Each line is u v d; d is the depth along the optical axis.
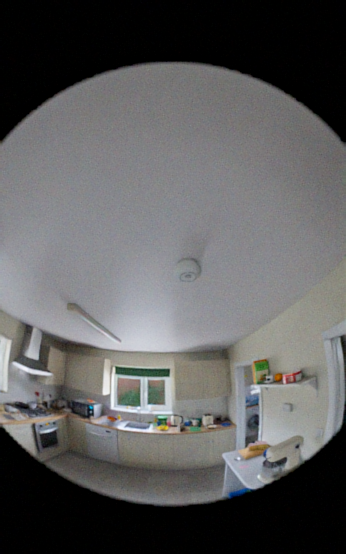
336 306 0.640
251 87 0.114
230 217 0.469
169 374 2.874
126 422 2.123
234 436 1.681
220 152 0.292
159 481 1.016
